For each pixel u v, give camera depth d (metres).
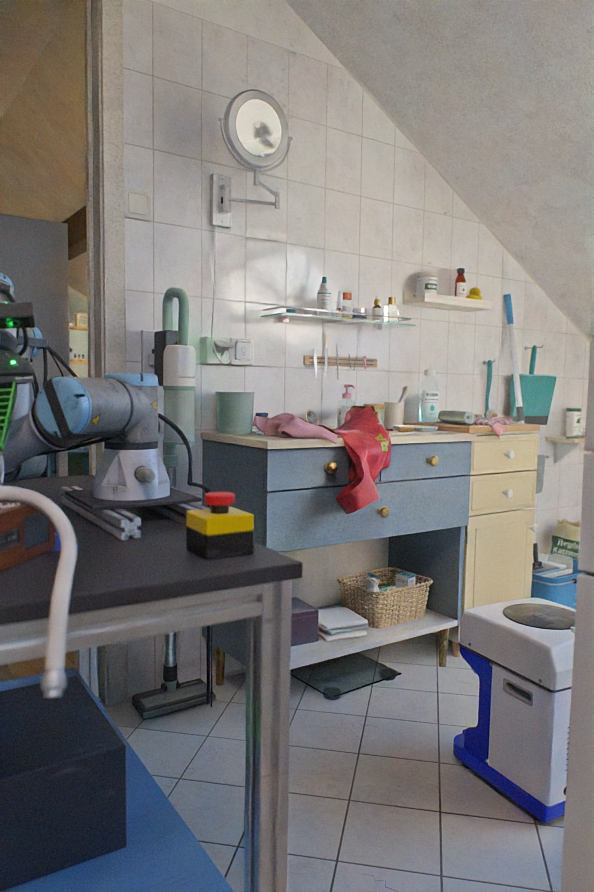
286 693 0.878
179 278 2.006
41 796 0.953
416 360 2.571
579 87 1.956
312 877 1.297
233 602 0.835
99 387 1.016
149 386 1.115
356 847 1.384
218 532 0.868
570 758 0.867
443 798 1.556
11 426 1.057
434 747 1.779
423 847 1.388
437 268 2.593
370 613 2.175
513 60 1.970
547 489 3.095
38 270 2.820
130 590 0.742
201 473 2.099
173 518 1.122
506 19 1.861
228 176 2.068
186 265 2.015
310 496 1.865
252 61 2.082
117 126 1.853
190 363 1.816
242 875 1.299
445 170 2.532
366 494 1.823
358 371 2.417
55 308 2.870
